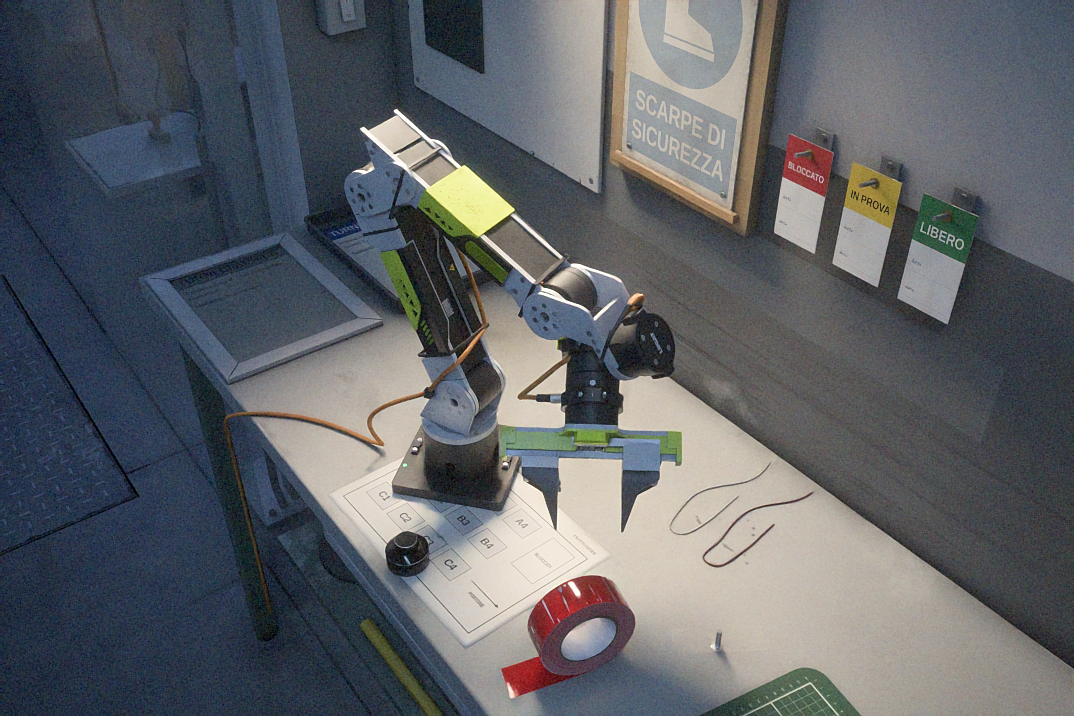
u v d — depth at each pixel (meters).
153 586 2.313
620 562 1.177
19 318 3.180
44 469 2.628
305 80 1.721
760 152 1.148
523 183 1.601
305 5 1.658
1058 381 0.961
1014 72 0.887
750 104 1.125
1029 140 0.898
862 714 1.017
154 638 2.198
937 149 0.976
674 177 1.270
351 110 1.802
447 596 1.137
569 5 1.336
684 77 1.192
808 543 1.200
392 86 1.828
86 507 2.517
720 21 1.115
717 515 1.237
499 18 1.477
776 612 1.118
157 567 2.359
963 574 1.146
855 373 1.168
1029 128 0.894
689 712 1.019
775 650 1.078
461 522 1.228
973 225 0.947
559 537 1.208
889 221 1.023
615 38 1.270
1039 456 1.008
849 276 1.122
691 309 1.370
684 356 1.421
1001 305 0.981
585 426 1.031
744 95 1.125
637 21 1.223
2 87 4.675
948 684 1.045
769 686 1.039
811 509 1.244
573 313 1.016
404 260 1.120
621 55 1.272
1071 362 0.943
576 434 1.028
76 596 2.292
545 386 1.441
